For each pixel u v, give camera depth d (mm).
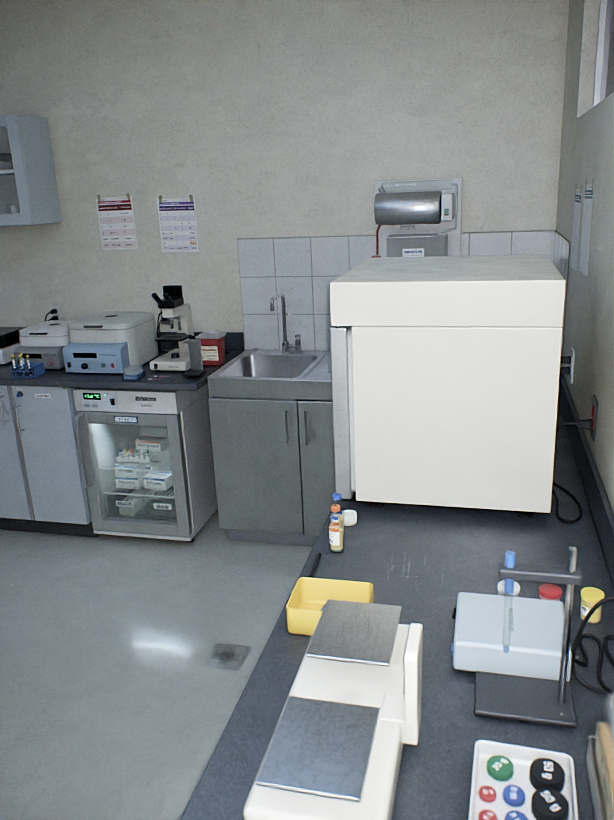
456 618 1330
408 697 1049
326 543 1770
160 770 2258
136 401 3450
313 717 1038
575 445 2242
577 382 2388
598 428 1916
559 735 1131
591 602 1392
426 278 1760
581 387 2284
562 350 2896
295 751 977
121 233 3906
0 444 3696
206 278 3869
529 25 3151
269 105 3518
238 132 3593
